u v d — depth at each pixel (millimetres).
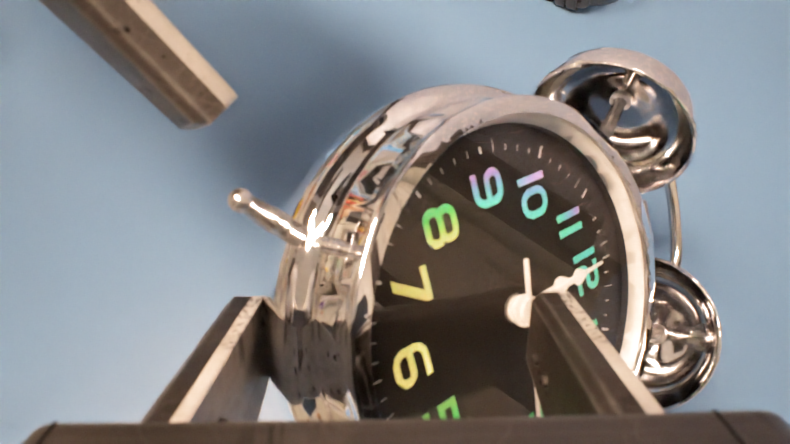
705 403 203
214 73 93
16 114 318
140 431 63
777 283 225
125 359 233
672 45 300
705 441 61
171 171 285
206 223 265
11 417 223
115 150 296
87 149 298
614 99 172
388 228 105
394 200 106
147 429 63
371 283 103
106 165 291
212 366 96
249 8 349
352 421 64
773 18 305
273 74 316
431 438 62
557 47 307
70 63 337
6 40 356
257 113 301
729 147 262
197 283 249
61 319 245
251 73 318
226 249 257
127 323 241
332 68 314
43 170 293
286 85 310
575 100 181
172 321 240
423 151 110
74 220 274
